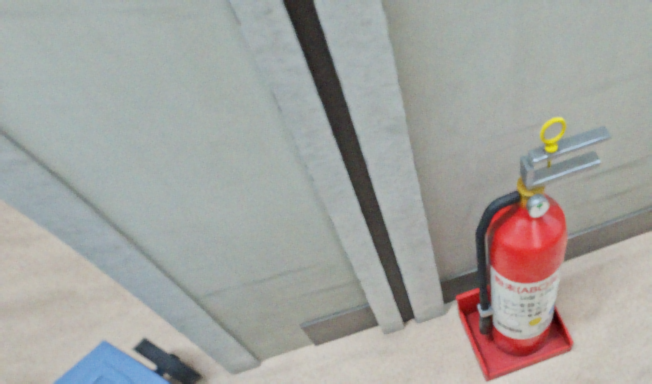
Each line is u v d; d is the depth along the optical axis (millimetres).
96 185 673
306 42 592
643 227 1235
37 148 623
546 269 835
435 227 963
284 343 1110
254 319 1005
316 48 601
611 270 1225
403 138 728
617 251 1245
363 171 770
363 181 785
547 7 684
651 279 1214
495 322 1036
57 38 551
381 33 598
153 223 745
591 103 850
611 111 883
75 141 625
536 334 1043
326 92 648
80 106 598
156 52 575
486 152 853
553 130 869
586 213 1109
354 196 785
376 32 595
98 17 544
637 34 773
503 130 828
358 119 678
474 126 800
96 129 620
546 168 740
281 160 729
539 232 785
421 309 1124
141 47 568
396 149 739
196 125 648
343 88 637
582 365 1132
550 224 791
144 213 727
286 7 559
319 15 562
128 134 633
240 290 922
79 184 667
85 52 562
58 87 581
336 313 1080
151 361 1006
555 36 723
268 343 1090
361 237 864
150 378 924
